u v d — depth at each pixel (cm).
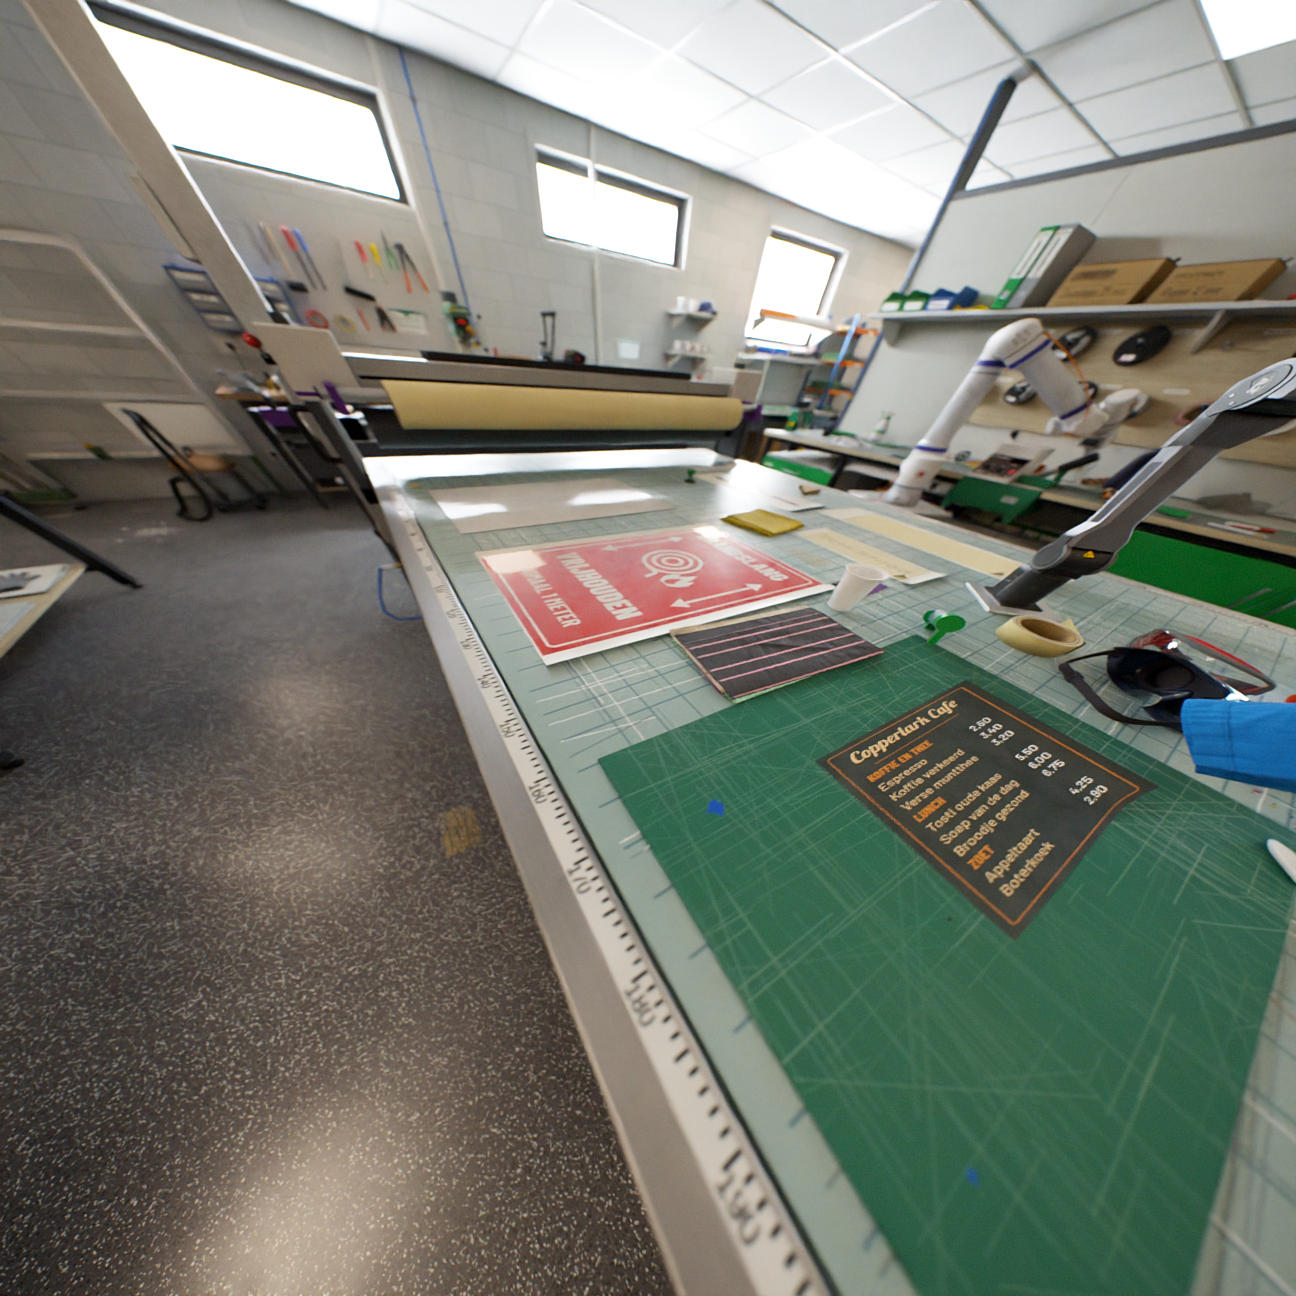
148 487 267.7
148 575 191.1
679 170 267.1
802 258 360.7
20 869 87.8
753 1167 18.5
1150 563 155.0
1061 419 153.2
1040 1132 19.9
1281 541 130.4
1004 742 42.1
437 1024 72.9
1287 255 140.6
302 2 166.8
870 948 25.8
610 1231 57.0
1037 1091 21.1
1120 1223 17.9
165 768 110.1
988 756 40.3
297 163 203.4
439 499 93.2
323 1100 64.7
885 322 234.1
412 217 229.0
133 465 255.9
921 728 42.9
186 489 277.9
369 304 247.3
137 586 181.2
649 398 117.9
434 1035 71.7
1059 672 54.3
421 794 109.7
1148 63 157.5
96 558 166.1
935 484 205.3
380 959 79.9
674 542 82.8
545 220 262.6
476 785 113.2
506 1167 60.7
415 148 210.9
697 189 278.7
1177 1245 17.5
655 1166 18.3
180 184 72.7
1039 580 63.8
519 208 246.2
